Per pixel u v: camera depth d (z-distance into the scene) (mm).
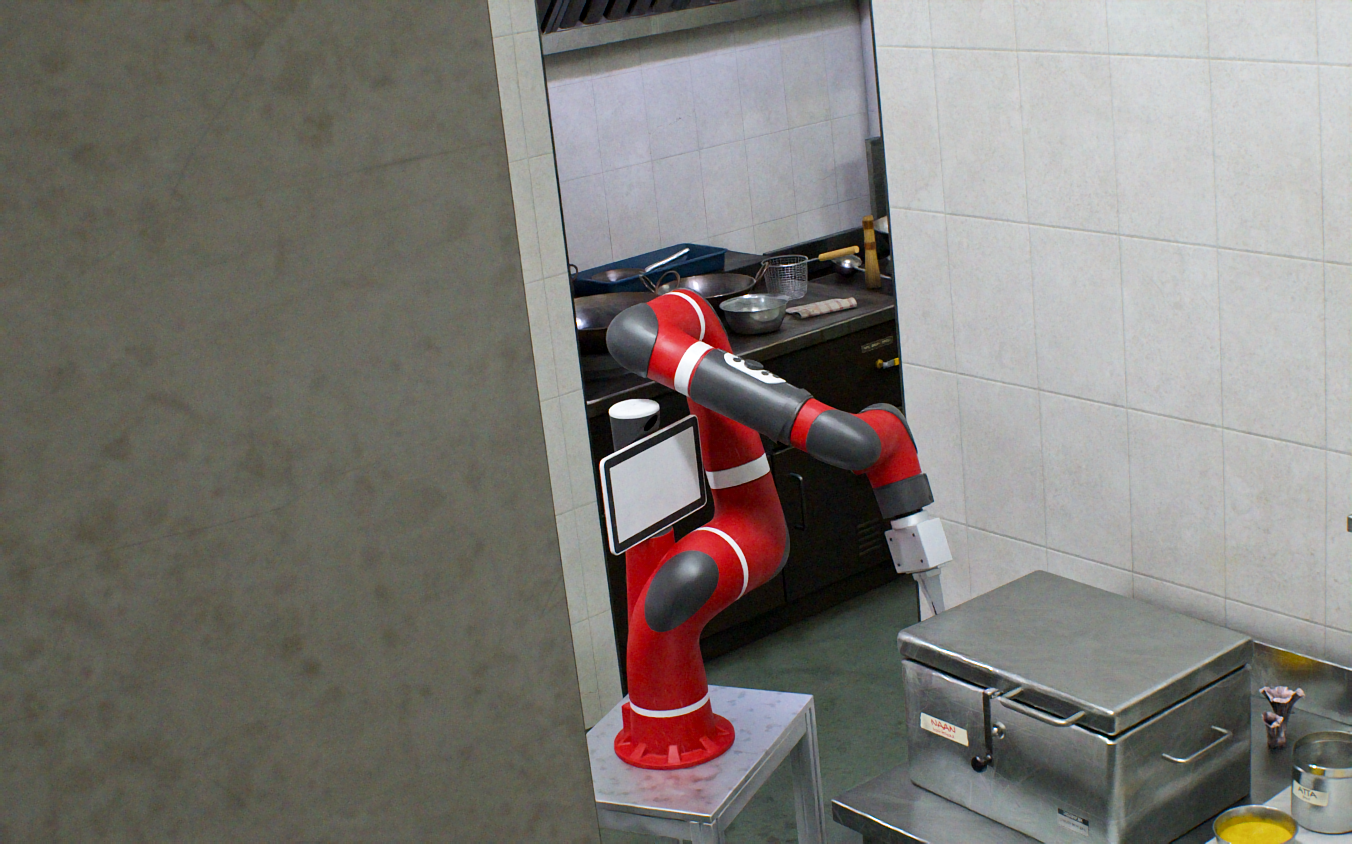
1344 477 2858
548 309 4650
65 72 234
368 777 281
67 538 244
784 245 6600
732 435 3182
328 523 270
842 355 5578
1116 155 3050
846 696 5193
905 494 2989
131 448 248
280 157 256
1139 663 2646
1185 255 2993
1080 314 3205
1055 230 3199
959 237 3383
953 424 3524
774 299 5624
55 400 241
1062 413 3298
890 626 5614
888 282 6149
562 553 4798
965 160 3321
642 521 3076
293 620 268
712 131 6317
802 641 5580
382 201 267
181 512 255
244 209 253
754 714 3321
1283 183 2807
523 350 286
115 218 242
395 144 267
